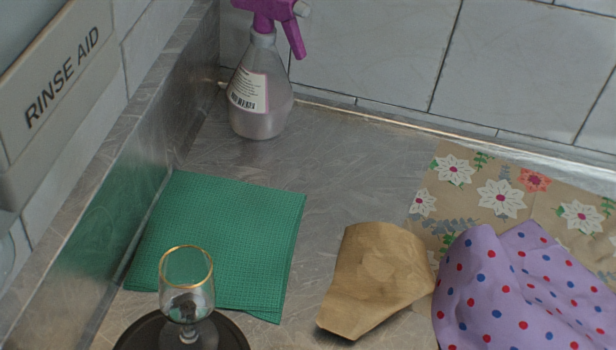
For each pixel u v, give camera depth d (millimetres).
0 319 520
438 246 805
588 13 778
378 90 927
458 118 931
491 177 894
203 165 856
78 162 616
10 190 307
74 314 633
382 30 856
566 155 927
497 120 919
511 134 931
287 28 777
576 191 893
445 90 902
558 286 779
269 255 764
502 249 719
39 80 308
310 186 850
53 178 573
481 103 904
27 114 303
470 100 904
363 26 858
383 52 880
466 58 858
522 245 810
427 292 745
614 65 819
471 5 803
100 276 679
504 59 847
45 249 568
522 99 885
